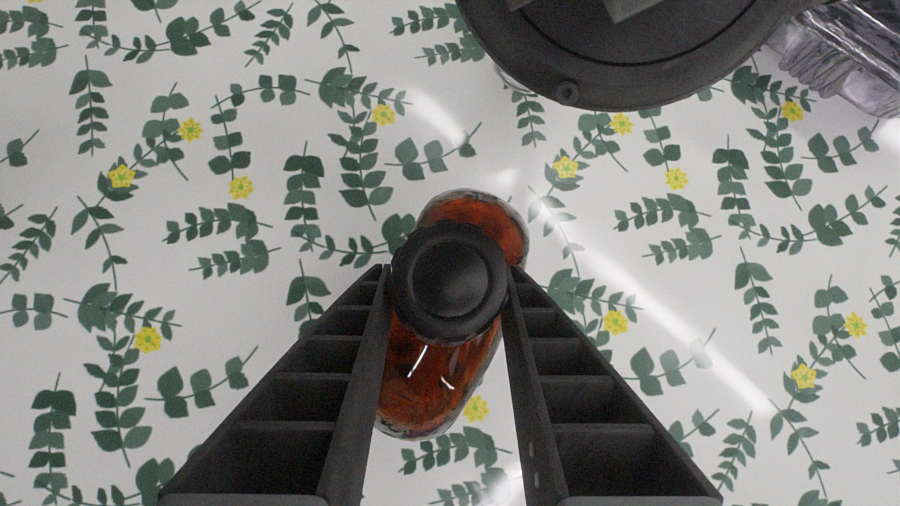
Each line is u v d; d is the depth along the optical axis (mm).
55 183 363
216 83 384
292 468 103
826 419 363
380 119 386
